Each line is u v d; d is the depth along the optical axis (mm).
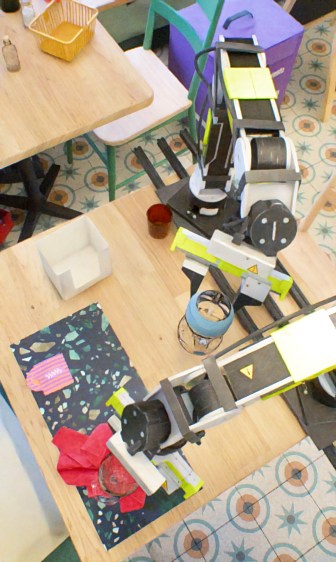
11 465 1156
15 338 1103
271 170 659
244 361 660
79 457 986
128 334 1119
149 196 1288
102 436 996
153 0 1795
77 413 1037
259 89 757
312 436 1012
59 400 1047
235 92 751
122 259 1203
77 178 2233
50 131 1369
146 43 1927
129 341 1112
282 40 2027
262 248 671
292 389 1053
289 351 645
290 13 2355
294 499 1684
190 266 769
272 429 1041
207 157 1020
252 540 1624
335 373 917
